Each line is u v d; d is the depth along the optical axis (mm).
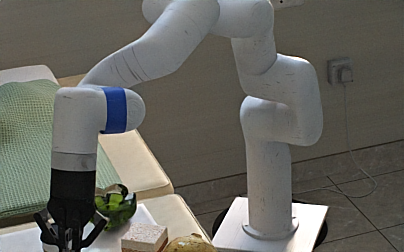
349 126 3760
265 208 2286
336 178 3785
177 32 1855
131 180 2410
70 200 1755
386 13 3620
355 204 3614
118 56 1868
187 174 3629
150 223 2232
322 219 2368
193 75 3483
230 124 3602
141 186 2389
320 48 3593
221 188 3686
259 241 2302
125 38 3354
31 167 2443
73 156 1722
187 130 3559
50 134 2586
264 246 2282
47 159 2473
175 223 2232
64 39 3290
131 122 1771
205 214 3612
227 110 3577
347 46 3624
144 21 3351
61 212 1750
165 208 2290
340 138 3769
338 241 3411
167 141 3552
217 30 2009
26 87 2652
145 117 3490
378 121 3792
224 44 3473
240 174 3688
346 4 3556
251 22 1976
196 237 1997
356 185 3732
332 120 3727
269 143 2237
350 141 3788
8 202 2302
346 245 3387
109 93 1751
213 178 3668
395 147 3854
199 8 1887
